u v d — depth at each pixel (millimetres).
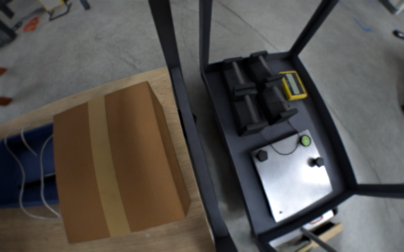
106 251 336
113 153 281
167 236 361
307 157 493
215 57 822
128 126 299
